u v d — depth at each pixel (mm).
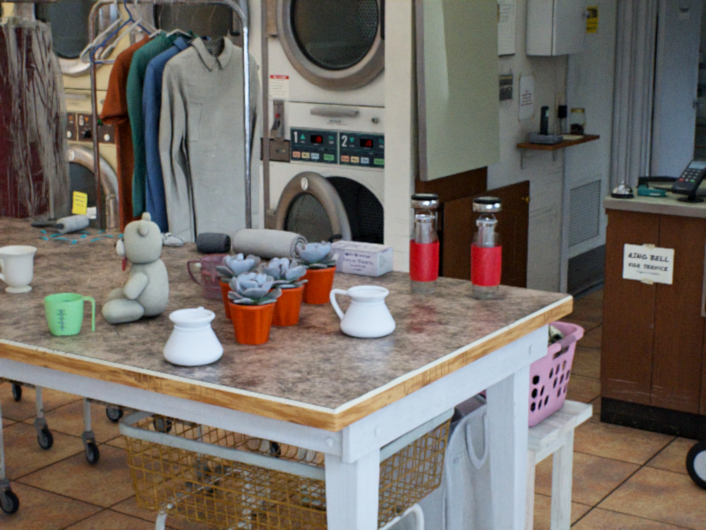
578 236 7097
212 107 4303
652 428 4968
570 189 6940
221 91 4334
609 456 4715
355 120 5737
